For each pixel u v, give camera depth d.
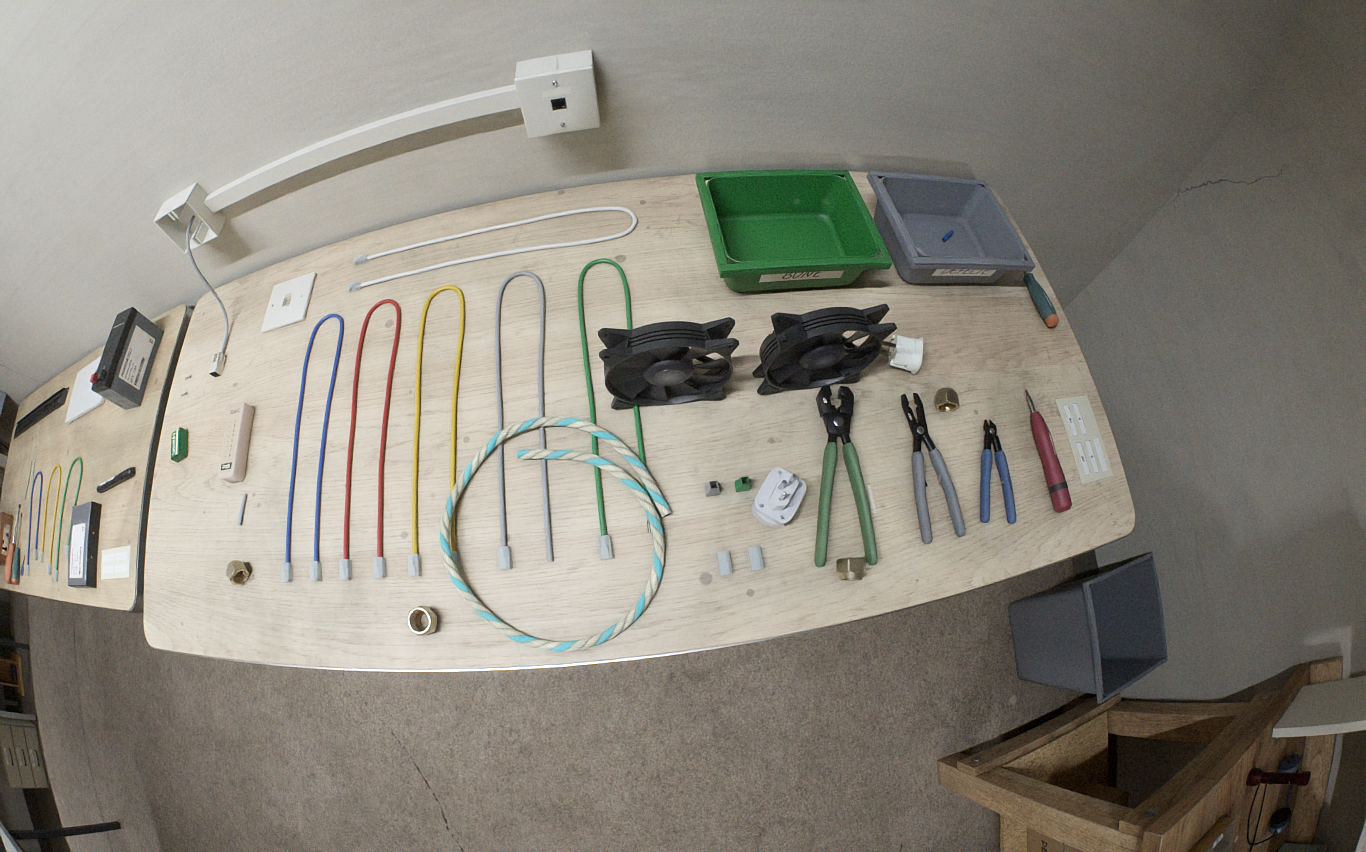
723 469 0.505
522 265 0.595
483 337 0.560
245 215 0.524
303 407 0.535
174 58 0.253
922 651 1.111
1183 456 0.744
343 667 0.435
